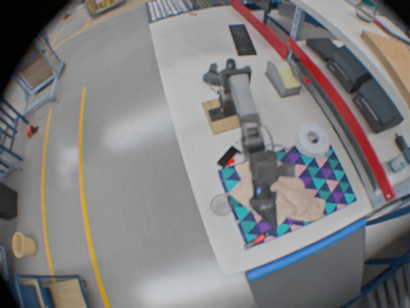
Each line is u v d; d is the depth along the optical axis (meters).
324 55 0.898
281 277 0.878
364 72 0.715
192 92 1.108
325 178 0.937
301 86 1.113
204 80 1.095
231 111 1.010
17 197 1.897
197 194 0.930
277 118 1.041
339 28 0.501
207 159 0.979
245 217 0.894
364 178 0.899
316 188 0.924
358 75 0.731
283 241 0.859
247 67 0.583
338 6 0.579
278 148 0.989
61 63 2.518
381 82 0.453
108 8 3.212
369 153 0.787
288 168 0.570
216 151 0.991
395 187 0.688
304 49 0.959
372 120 0.762
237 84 0.586
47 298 1.279
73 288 1.418
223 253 0.852
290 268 0.873
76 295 1.399
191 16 1.417
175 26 1.367
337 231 0.873
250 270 0.838
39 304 0.871
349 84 0.807
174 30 1.344
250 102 0.587
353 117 0.810
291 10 1.410
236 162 0.971
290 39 0.987
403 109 0.413
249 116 0.583
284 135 1.010
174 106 1.082
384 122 0.695
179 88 1.122
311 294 0.949
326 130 1.018
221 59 1.194
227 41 1.261
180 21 1.393
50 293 1.364
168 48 1.260
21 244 1.592
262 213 0.647
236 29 1.287
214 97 1.091
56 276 1.174
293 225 0.877
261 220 0.888
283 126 1.026
